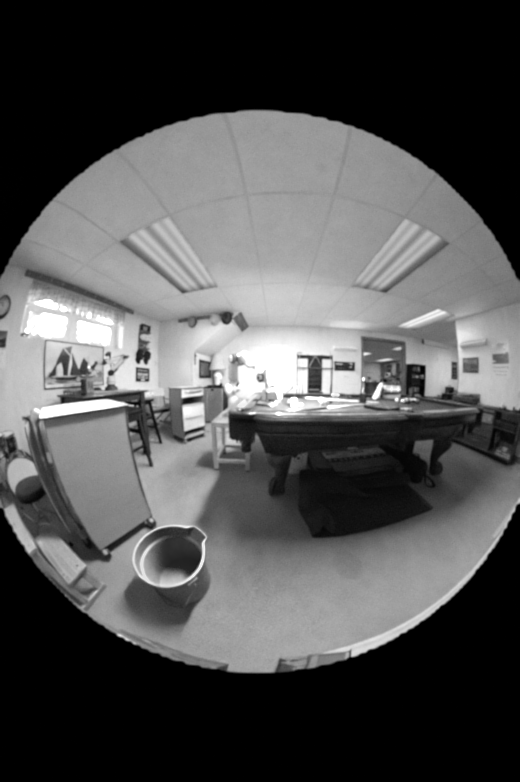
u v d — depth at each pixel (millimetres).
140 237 797
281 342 3586
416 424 713
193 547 534
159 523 766
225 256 1271
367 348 5258
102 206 326
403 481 988
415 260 853
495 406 831
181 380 2949
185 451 1925
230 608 312
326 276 1542
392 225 603
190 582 300
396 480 1014
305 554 617
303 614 269
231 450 2048
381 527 679
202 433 2473
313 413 883
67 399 975
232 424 906
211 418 3262
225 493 1187
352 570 452
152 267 1245
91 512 407
